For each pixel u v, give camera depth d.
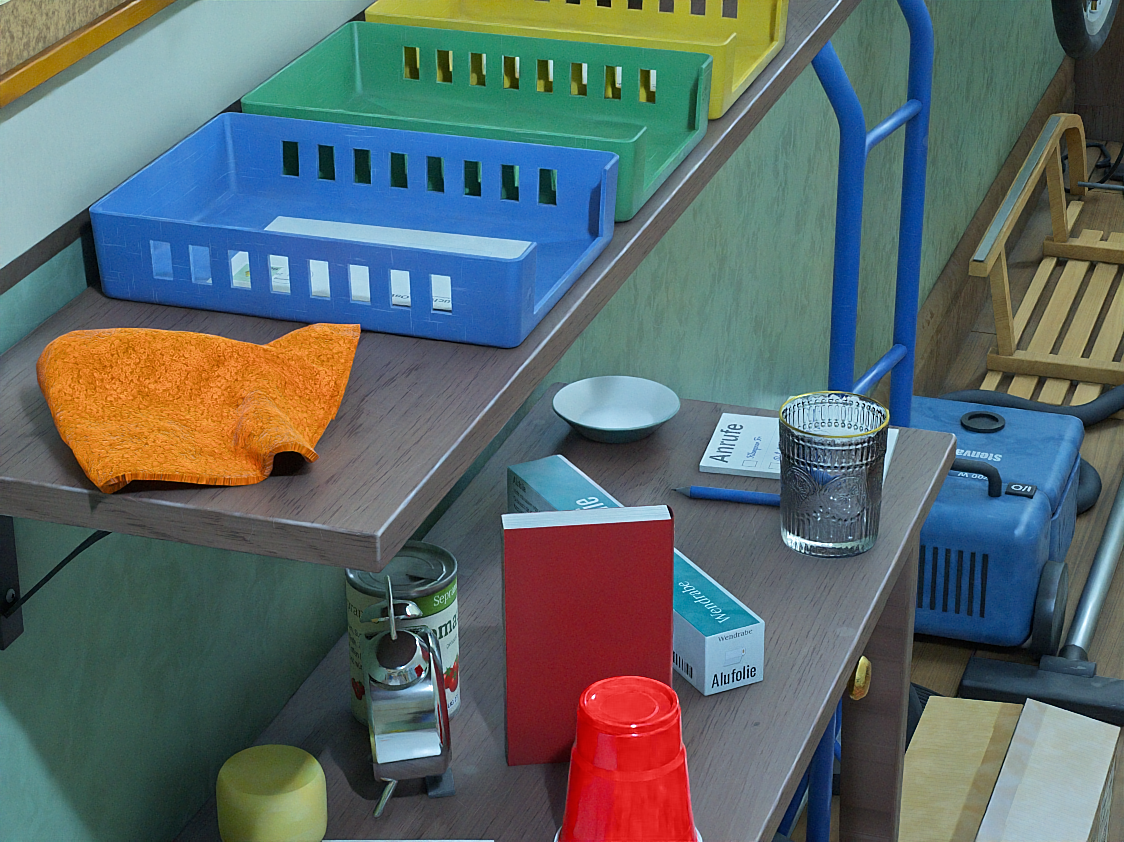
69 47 1.528
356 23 1.903
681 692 1.959
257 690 1.943
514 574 1.811
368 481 1.378
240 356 1.423
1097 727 3.105
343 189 1.720
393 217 1.703
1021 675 3.512
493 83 1.886
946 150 4.278
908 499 2.233
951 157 4.328
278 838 1.757
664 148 1.815
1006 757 3.020
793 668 1.988
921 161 2.906
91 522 1.378
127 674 1.739
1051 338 4.529
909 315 2.978
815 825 2.903
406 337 1.543
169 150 1.664
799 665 1.992
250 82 1.802
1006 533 3.492
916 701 3.236
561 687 1.851
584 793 1.737
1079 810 2.954
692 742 1.898
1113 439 4.211
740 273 3.124
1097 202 5.143
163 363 1.413
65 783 1.677
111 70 1.615
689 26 2.044
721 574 2.119
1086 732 3.092
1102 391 4.372
